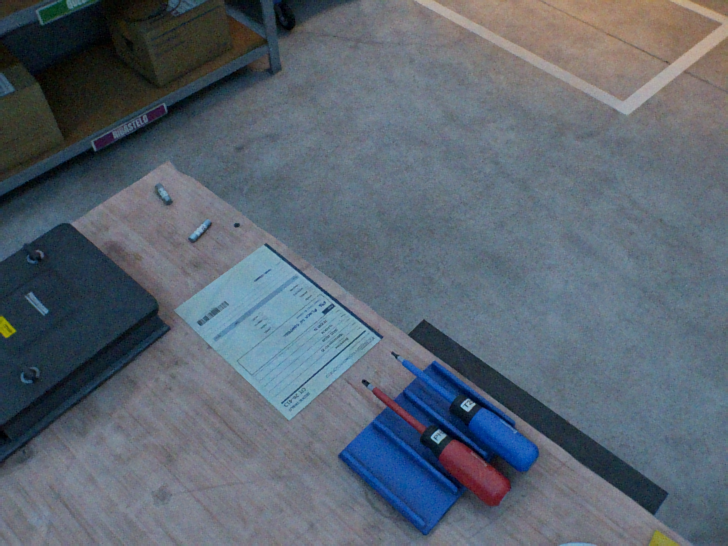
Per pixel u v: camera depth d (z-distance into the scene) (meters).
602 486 0.707
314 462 0.729
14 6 1.770
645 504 0.716
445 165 2.178
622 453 1.590
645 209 2.049
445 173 2.156
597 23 2.637
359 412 0.763
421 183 2.132
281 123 2.315
